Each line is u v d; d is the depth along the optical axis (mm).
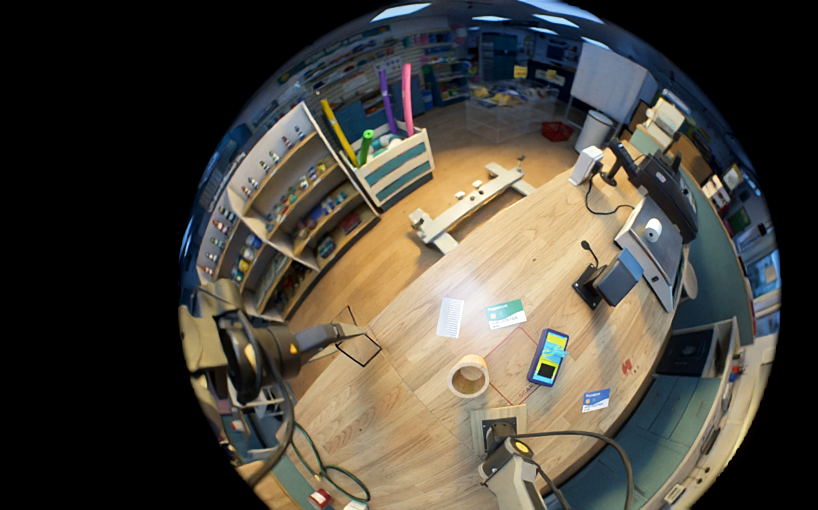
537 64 1757
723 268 477
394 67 1157
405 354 398
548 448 334
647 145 584
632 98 762
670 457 341
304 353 130
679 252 367
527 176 1694
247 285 776
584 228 482
